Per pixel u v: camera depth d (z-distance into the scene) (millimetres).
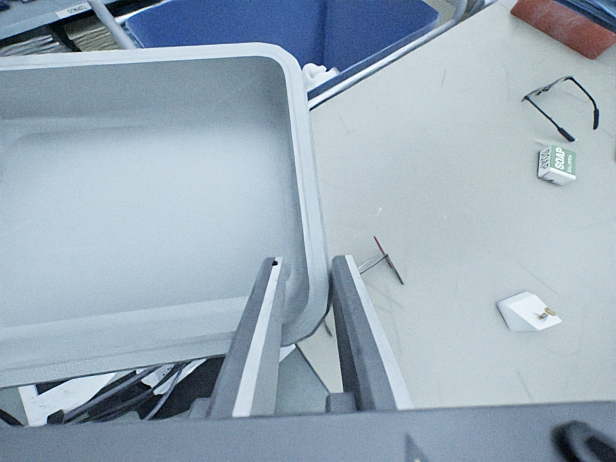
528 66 452
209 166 123
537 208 337
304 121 97
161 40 588
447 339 269
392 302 282
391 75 430
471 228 322
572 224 329
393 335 269
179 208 118
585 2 440
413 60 447
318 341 264
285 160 125
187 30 608
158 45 592
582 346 271
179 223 117
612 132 396
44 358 75
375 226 318
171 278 111
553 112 409
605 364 265
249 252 116
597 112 393
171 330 90
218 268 113
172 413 775
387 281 291
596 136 391
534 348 269
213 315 104
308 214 89
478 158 366
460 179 351
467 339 270
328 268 87
